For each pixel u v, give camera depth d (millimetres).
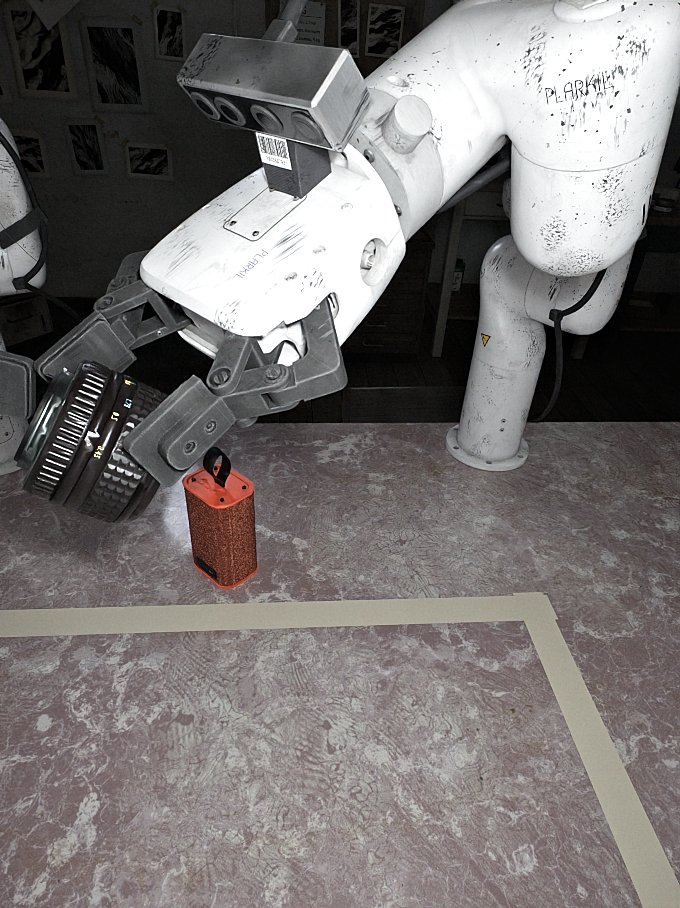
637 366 3109
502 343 756
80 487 237
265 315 238
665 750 511
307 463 840
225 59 242
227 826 444
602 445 920
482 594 650
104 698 525
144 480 243
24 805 449
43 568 649
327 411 2556
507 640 600
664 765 500
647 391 2872
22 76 2749
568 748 508
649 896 420
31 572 644
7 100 2797
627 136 264
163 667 554
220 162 3021
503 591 655
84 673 545
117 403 240
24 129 2876
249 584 645
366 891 414
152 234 3200
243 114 248
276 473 817
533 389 806
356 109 224
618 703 547
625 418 2638
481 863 432
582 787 481
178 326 300
